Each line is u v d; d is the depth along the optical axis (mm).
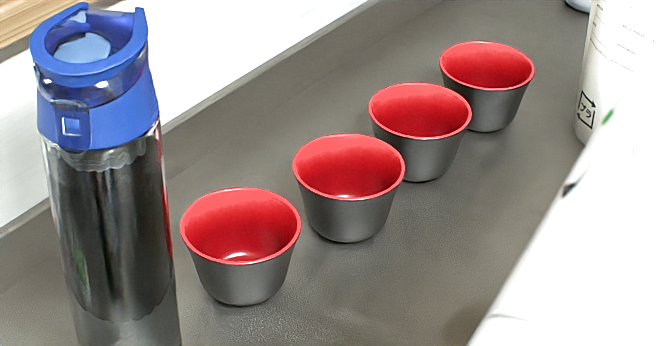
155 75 821
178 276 778
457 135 839
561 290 287
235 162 895
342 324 742
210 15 847
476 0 1149
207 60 867
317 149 823
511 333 291
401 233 824
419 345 726
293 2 935
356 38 1029
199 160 896
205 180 873
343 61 1026
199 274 741
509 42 1074
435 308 757
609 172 303
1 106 698
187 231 738
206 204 761
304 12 956
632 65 849
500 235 824
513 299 302
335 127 940
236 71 907
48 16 669
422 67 1028
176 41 825
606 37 865
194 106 872
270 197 766
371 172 833
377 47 1058
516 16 1121
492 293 770
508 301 304
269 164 893
